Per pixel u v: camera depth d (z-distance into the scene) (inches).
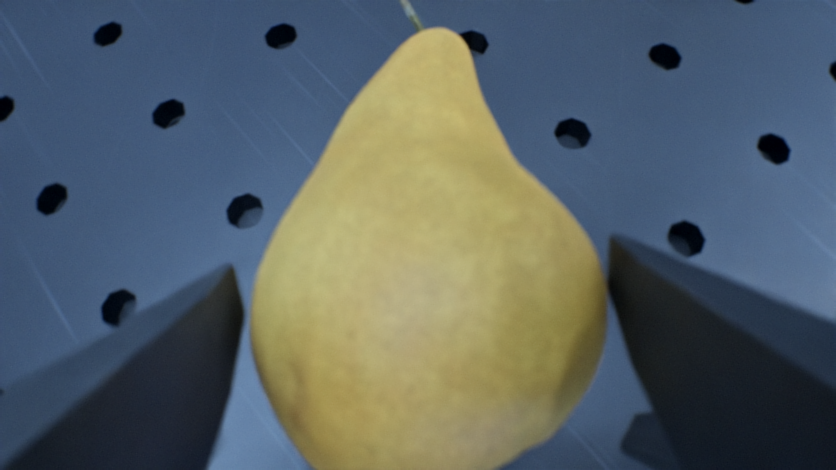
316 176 4.00
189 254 7.33
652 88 8.08
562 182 7.57
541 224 3.34
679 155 7.68
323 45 8.47
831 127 7.81
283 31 8.82
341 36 8.52
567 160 7.69
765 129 7.81
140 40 8.62
